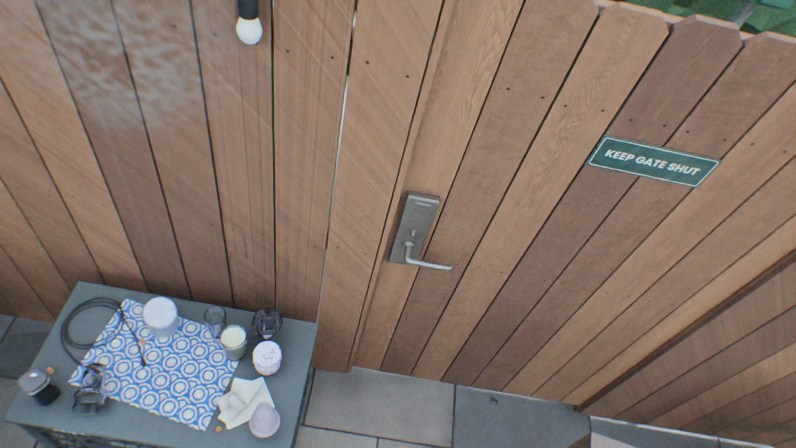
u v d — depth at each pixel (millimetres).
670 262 1428
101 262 1696
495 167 1215
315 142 1178
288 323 1684
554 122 1096
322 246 1495
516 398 2329
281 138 1179
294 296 1739
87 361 1505
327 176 1262
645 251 1402
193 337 1599
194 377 1532
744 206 1231
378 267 1550
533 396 2262
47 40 1036
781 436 2261
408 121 1103
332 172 1249
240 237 1504
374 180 1257
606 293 1576
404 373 2211
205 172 1297
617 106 1048
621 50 952
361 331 1889
